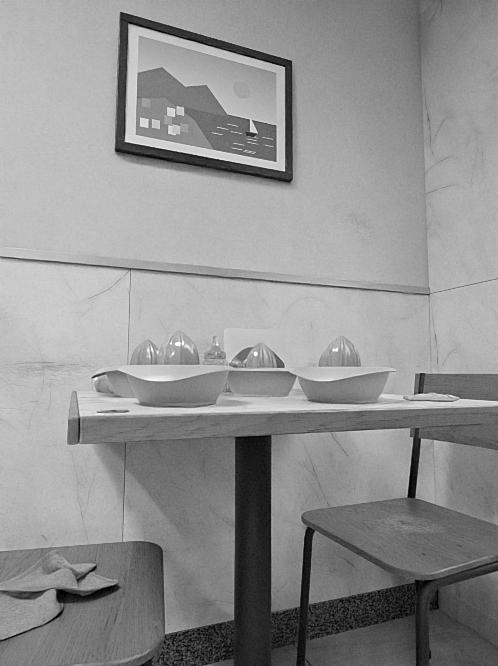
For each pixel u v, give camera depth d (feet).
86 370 3.835
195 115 4.339
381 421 2.019
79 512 3.722
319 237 4.802
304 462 4.515
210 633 4.004
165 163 4.245
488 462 4.447
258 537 2.868
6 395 3.598
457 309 4.885
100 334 3.901
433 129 5.321
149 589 2.325
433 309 5.215
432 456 5.112
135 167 4.136
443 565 2.636
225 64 4.504
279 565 4.326
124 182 4.088
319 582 4.465
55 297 3.793
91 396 2.878
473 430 3.741
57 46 3.971
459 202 4.914
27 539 3.567
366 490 4.754
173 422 1.678
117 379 2.689
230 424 1.759
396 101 5.358
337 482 4.634
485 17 4.678
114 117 4.104
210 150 4.366
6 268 3.675
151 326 4.070
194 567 4.028
